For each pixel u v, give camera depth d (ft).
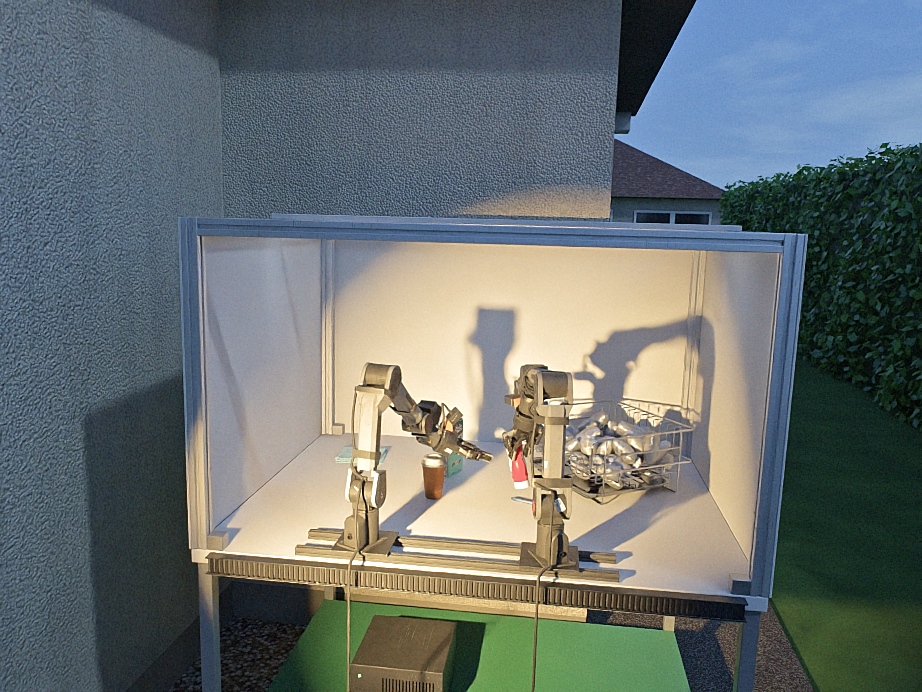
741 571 5.920
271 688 7.840
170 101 8.386
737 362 6.781
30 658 6.603
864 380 27.216
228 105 9.540
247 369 7.014
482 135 9.114
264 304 7.348
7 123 6.024
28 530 6.499
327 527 6.557
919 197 22.793
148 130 7.990
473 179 9.213
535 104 8.962
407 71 9.132
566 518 5.795
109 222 7.406
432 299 9.062
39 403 6.556
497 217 9.241
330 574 5.840
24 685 6.544
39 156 6.400
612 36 8.711
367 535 5.987
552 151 9.017
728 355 7.145
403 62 9.122
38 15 6.301
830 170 31.709
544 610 9.955
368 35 9.136
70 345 6.923
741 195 48.462
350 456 8.374
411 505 7.115
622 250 8.678
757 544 5.450
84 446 7.199
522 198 9.159
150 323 8.218
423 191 9.331
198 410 5.864
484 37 8.932
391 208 9.426
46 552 6.741
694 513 7.099
